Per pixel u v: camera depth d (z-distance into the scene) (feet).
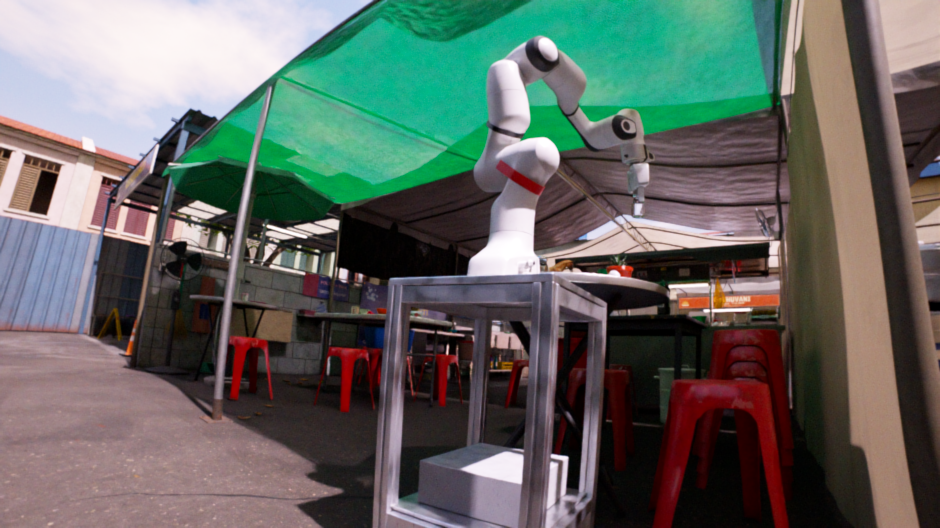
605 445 7.515
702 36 6.274
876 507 2.621
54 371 9.213
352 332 19.412
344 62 7.371
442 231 23.563
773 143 11.180
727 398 3.251
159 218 12.446
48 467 3.673
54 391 7.003
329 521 3.398
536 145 3.273
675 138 12.253
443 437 7.648
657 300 4.725
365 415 9.218
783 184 13.739
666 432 4.072
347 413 9.208
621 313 44.788
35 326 22.576
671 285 19.380
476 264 3.126
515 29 6.378
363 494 4.222
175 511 3.072
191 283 13.530
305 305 17.441
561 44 6.735
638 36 6.393
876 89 2.091
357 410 9.780
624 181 17.867
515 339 26.829
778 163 11.988
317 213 13.896
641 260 19.813
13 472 3.545
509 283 2.668
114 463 3.906
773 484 2.947
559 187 19.588
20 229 22.288
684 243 25.783
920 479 1.752
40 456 3.931
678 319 6.738
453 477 2.844
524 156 3.319
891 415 2.195
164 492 3.396
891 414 2.195
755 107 9.012
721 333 5.207
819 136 4.245
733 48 6.560
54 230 23.431
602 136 4.408
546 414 2.353
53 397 6.530
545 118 9.792
